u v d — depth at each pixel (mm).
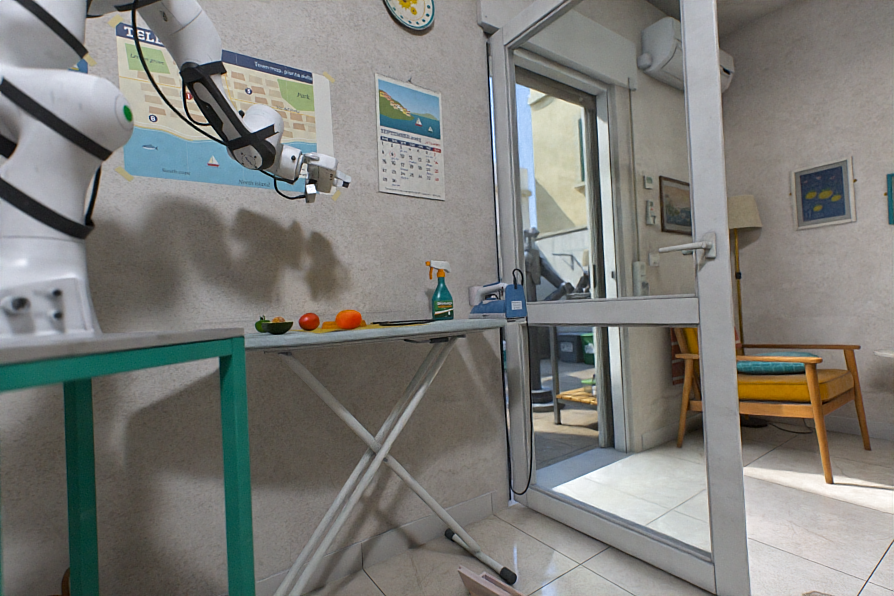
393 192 1641
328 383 1474
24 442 1044
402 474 1365
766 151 2969
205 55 899
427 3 1751
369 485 1546
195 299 1258
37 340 548
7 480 1025
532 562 1499
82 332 592
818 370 2384
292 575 1198
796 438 2616
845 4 2619
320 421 1454
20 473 1038
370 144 1599
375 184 1605
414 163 1699
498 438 1903
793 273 2868
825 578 1348
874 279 2553
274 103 1406
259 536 1333
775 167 2930
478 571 1463
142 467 1173
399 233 1655
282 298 1398
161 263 1214
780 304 2933
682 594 1304
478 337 1859
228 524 735
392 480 1599
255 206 1362
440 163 1772
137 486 1165
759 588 1315
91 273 1127
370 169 1596
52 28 622
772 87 2930
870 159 2550
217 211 1300
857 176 2598
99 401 1126
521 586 1375
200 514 1246
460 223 1827
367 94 1600
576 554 1533
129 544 1151
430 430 1702
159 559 1187
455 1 1857
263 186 1376
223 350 714
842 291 2671
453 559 1539
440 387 1737
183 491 1224
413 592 1373
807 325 2818
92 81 605
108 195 1153
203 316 1268
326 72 1511
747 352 3105
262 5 1398
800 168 2806
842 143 2648
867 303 2581
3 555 1018
